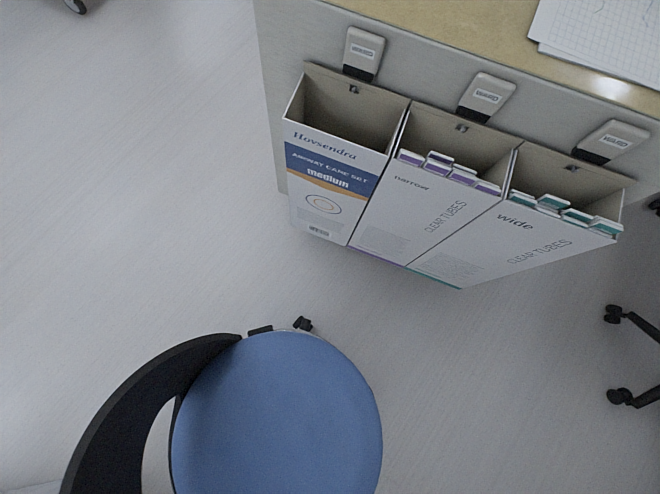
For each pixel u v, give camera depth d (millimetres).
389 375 1242
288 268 1323
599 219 580
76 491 425
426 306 1314
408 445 1186
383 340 1273
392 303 1310
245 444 628
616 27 526
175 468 630
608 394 1253
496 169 666
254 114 1489
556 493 1173
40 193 1345
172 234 1332
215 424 634
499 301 1335
